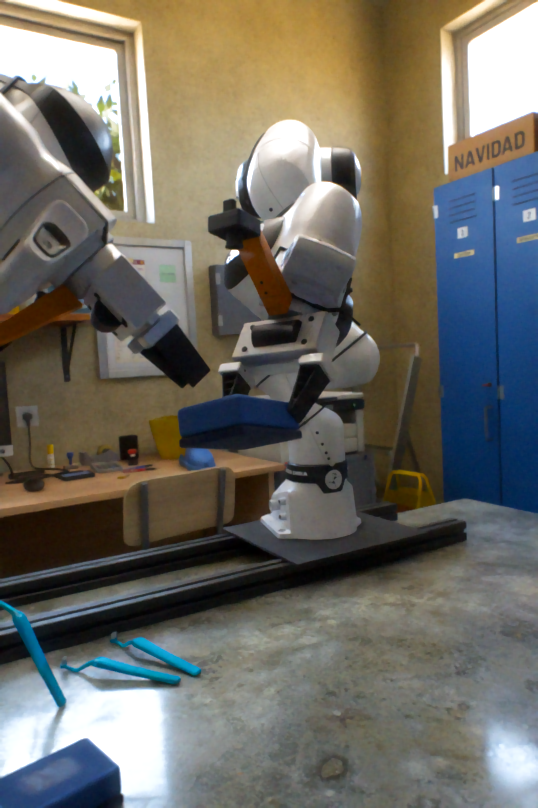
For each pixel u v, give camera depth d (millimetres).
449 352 2566
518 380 2298
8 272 428
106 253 492
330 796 544
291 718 666
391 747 607
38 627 847
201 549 1192
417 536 1158
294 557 1063
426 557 1166
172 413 2801
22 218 456
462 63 3073
